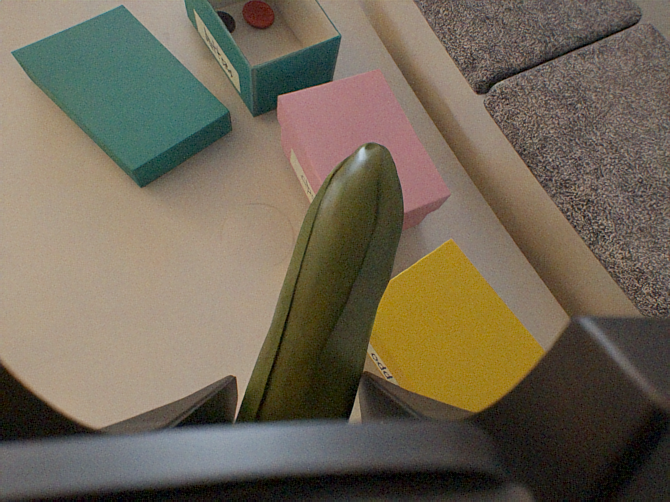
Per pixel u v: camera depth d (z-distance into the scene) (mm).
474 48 343
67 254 289
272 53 378
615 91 351
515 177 367
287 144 330
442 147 379
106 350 273
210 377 278
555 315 341
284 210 329
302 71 339
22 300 276
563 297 377
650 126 344
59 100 301
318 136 294
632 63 365
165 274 296
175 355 279
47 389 261
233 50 318
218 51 347
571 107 337
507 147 361
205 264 303
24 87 325
